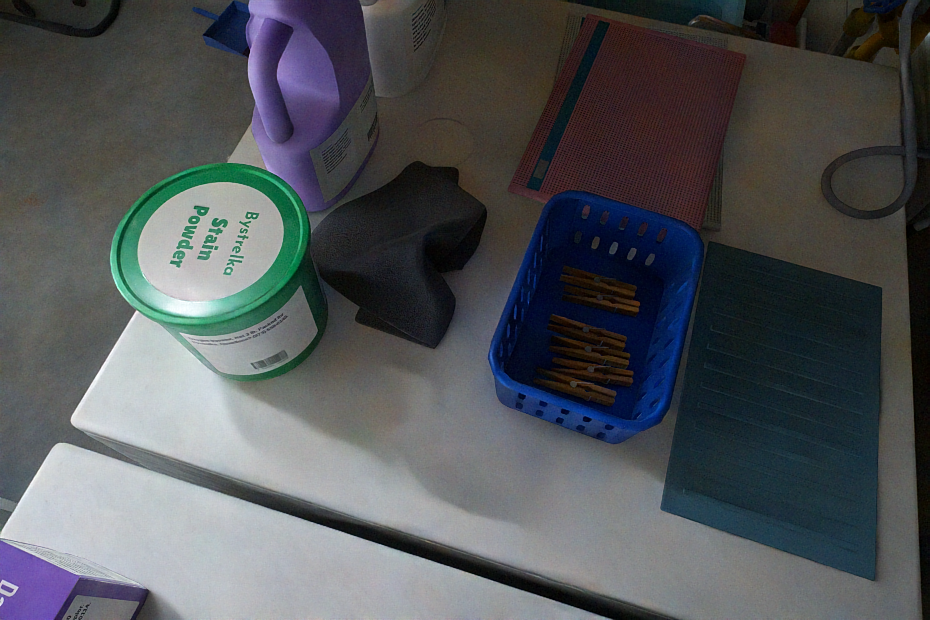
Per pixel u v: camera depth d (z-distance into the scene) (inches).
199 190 19.52
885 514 20.29
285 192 19.52
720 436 21.28
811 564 19.56
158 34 105.07
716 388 21.99
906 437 21.49
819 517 20.07
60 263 84.01
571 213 23.21
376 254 23.27
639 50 29.64
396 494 20.43
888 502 20.47
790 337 23.05
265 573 19.28
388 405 21.83
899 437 21.49
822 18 53.95
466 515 20.14
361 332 23.13
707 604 19.00
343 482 20.59
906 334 23.34
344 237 24.24
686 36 30.47
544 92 28.94
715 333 23.09
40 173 91.09
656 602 19.03
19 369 76.89
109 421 21.46
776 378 22.29
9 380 76.21
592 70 28.98
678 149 26.80
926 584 23.79
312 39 20.32
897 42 33.48
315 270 20.66
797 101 28.84
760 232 25.41
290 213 19.15
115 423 21.43
